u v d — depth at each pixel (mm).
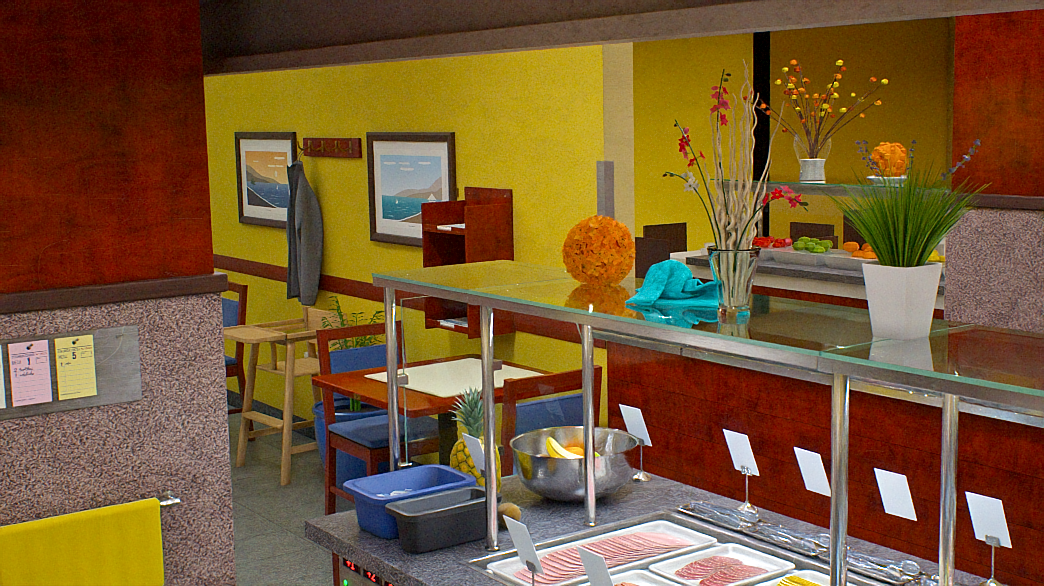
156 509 2795
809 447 4460
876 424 4218
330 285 7152
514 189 5694
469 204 5967
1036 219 4081
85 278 2729
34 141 2644
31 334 2668
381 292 6708
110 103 2724
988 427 3881
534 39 1995
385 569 2728
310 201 7138
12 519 2682
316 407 6535
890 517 4209
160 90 2782
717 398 4800
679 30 1738
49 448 2711
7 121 2610
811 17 1555
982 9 1381
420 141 6254
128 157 2756
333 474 5853
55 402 2705
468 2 2244
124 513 2756
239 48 3003
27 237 2654
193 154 2837
